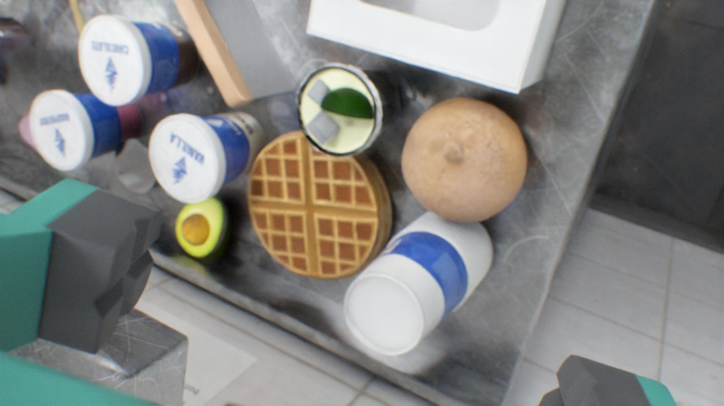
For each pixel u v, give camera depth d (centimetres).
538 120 60.6
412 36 53.4
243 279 78.8
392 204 70.6
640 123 139.1
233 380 66.3
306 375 69.3
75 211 8.6
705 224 138.7
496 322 68.7
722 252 129.5
